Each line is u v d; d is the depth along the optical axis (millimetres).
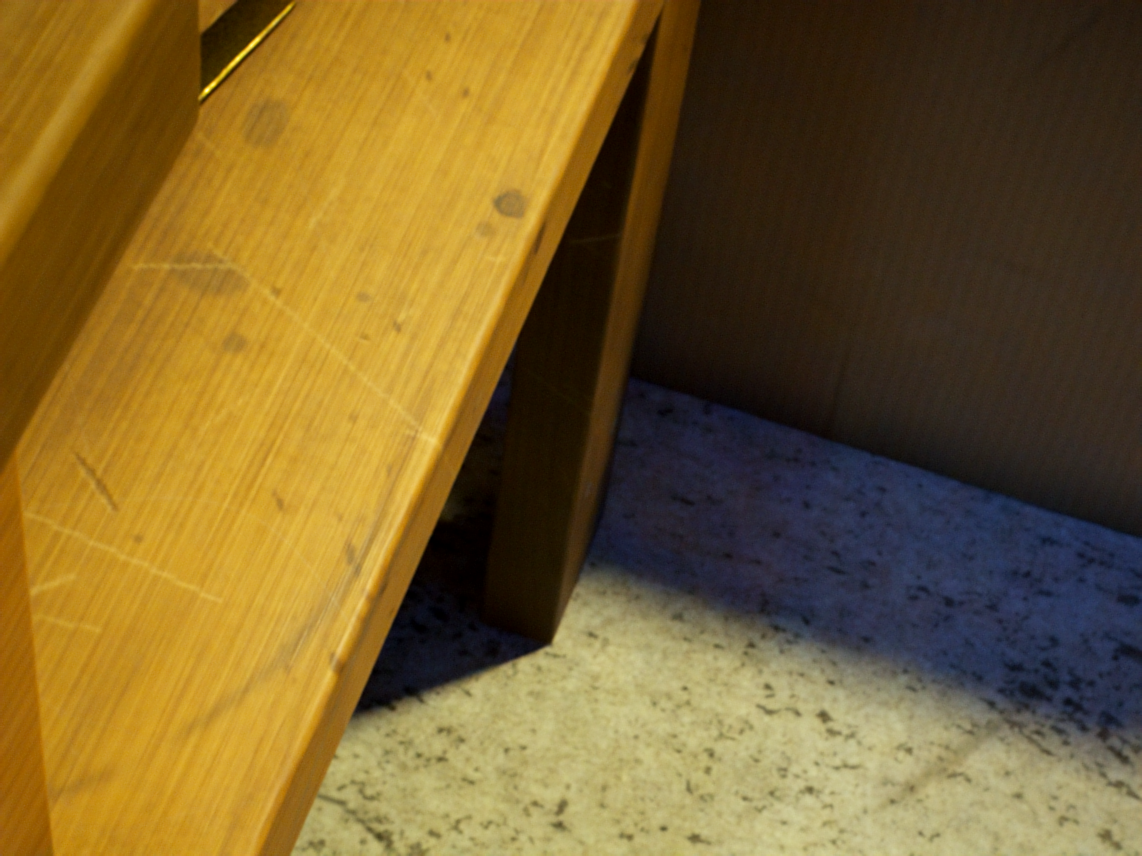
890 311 1404
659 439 1478
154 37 352
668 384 1493
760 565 1443
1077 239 1332
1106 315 1366
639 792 1359
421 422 672
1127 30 1228
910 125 1305
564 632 1403
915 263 1373
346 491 658
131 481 651
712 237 1397
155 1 348
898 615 1439
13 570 407
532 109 733
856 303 1406
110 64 340
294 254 695
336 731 652
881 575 1451
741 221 1383
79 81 336
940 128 1301
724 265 1411
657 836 1347
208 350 674
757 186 1362
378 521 655
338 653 634
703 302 1436
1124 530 1485
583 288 1185
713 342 1457
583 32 751
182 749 614
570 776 1358
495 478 1448
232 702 622
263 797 610
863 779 1382
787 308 1423
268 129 716
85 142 339
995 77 1269
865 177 1338
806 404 1475
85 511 644
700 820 1355
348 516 654
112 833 600
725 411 1495
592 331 1204
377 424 670
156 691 621
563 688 1385
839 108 1308
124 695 619
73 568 635
